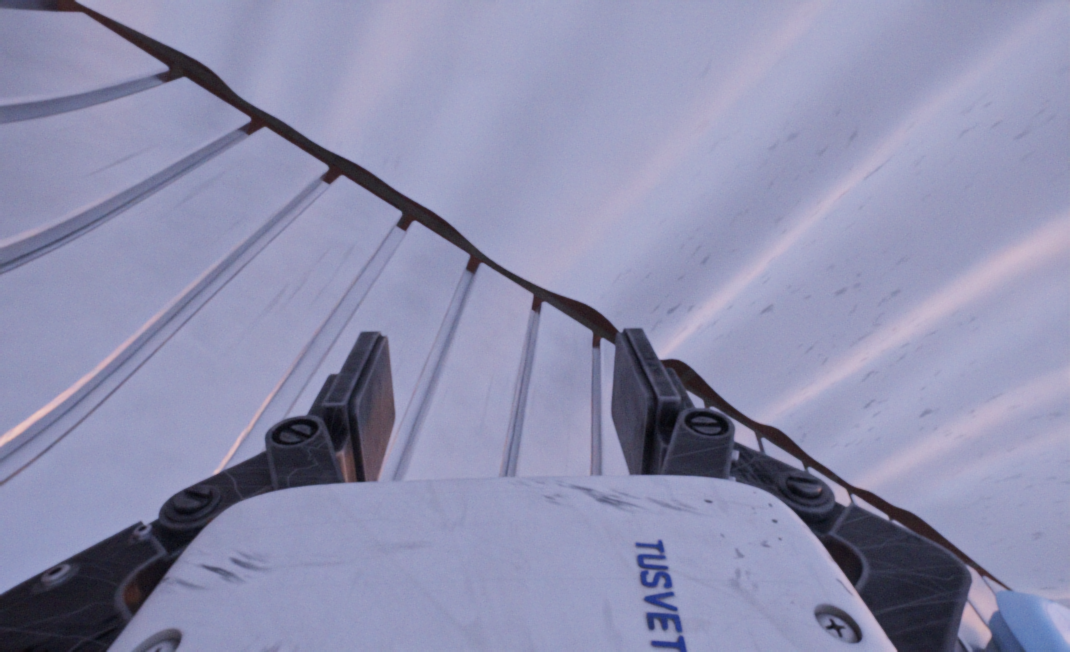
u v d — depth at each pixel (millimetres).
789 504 108
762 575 76
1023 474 495
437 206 410
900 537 103
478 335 341
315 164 367
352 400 127
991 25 309
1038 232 360
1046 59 327
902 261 391
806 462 682
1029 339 416
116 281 229
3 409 180
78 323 209
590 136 360
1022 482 500
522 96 362
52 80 287
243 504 90
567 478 96
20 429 179
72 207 241
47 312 205
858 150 347
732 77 333
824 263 413
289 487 103
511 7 331
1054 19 309
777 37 319
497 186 391
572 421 337
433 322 325
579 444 326
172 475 192
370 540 81
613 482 95
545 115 362
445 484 94
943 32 316
